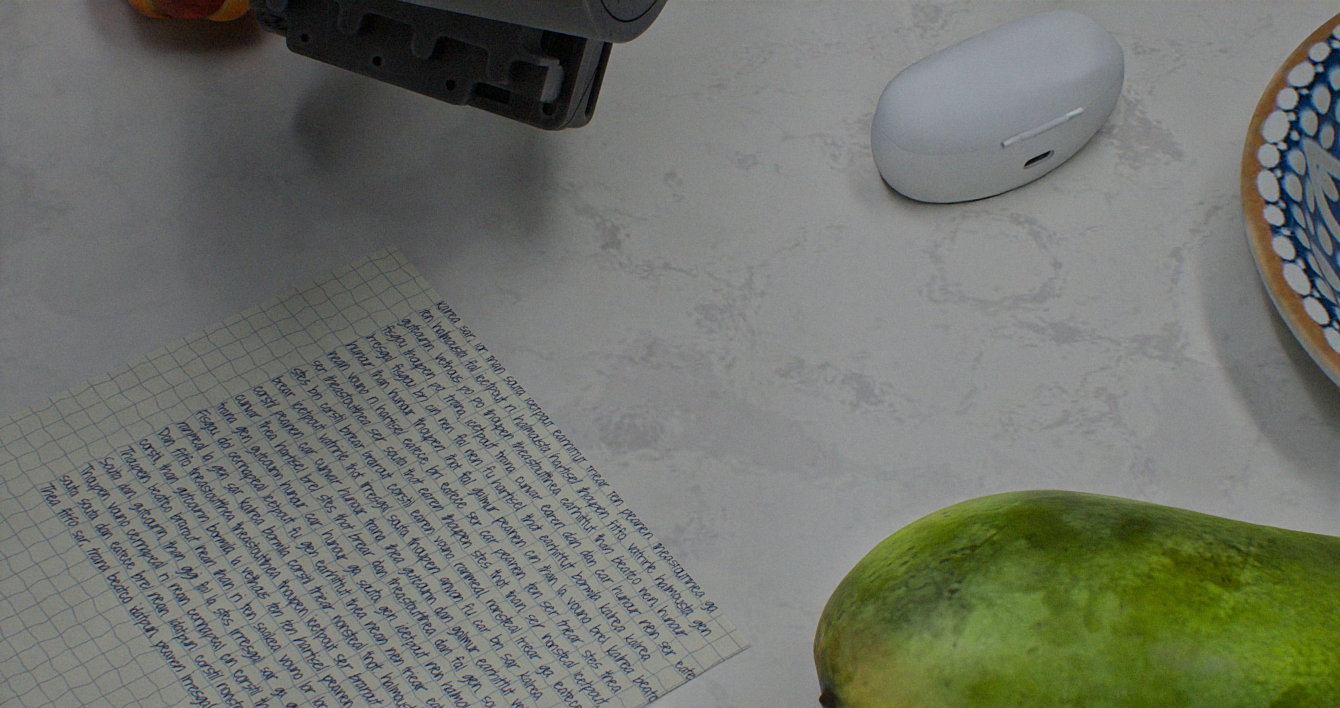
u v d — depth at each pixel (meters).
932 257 0.778
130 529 0.708
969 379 0.750
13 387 0.736
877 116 0.779
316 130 0.800
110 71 0.811
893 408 0.743
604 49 0.757
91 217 0.775
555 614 0.696
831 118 0.811
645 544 0.711
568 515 0.716
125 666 0.682
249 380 0.740
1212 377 0.754
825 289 0.769
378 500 0.716
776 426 0.738
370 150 0.796
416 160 0.794
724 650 0.691
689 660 0.689
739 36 0.831
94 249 0.768
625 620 0.696
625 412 0.739
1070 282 0.774
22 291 0.757
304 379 0.741
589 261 0.772
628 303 0.763
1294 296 0.731
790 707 0.682
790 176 0.796
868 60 0.827
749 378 0.748
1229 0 0.849
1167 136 0.812
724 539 0.713
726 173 0.795
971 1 0.845
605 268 0.771
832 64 0.825
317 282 0.762
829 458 0.731
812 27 0.835
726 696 0.683
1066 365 0.755
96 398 0.734
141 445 0.725
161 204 0.779
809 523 0.718
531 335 0.754
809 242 0.780
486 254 0.772
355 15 0.742
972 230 0.785
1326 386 0.754
